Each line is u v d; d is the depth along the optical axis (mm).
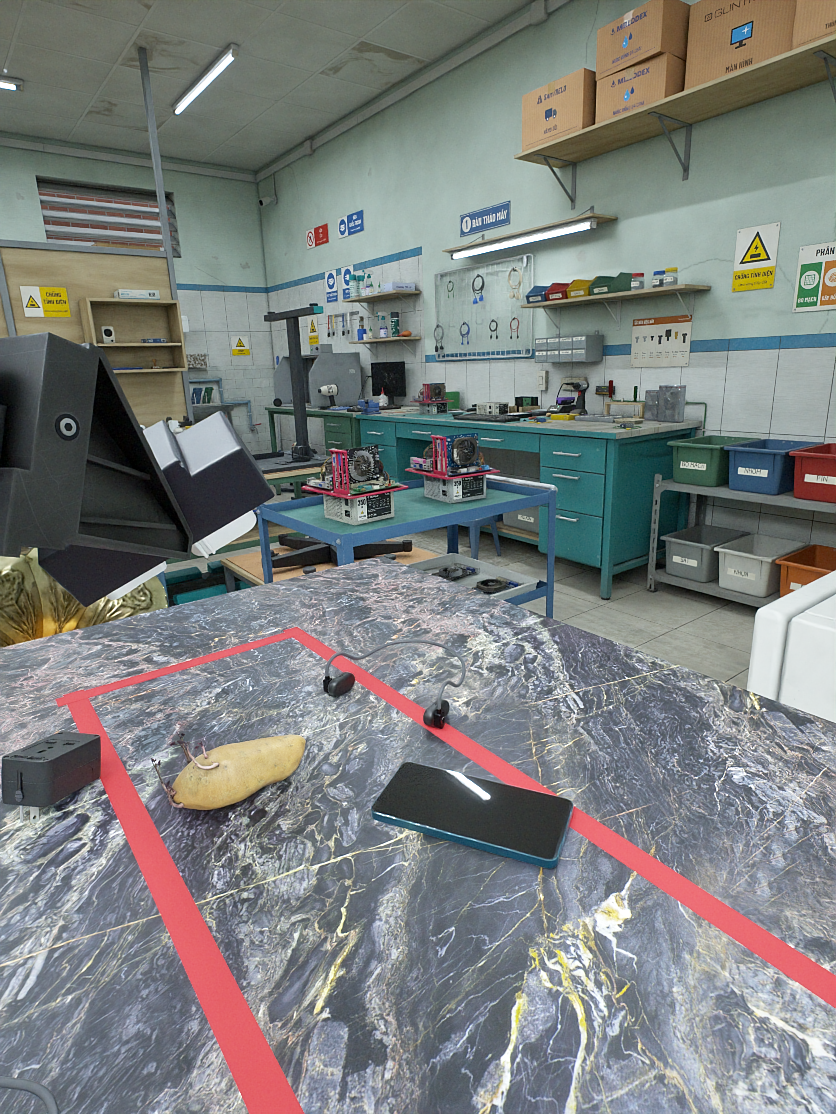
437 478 2067
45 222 6840
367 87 4849
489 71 4117
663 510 3506
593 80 3265
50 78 4530
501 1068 353
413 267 5078
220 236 6702
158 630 972
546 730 674
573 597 3341
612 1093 339
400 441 4486
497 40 3995
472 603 1036
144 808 574
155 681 811
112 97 4874
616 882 475
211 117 5321
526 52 3871
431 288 4958
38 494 197
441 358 4984
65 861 515
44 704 764
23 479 193
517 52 3922
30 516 196
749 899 457
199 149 6075
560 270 3982
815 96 2768
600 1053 359
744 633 2841
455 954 422
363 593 1099
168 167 6263
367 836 531
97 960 427
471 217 4480
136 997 401
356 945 431
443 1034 372
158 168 4336
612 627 2952
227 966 419
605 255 3715
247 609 1044
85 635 962
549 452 3376
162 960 425
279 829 542
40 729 710
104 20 3814
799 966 406
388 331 5500
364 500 1776
